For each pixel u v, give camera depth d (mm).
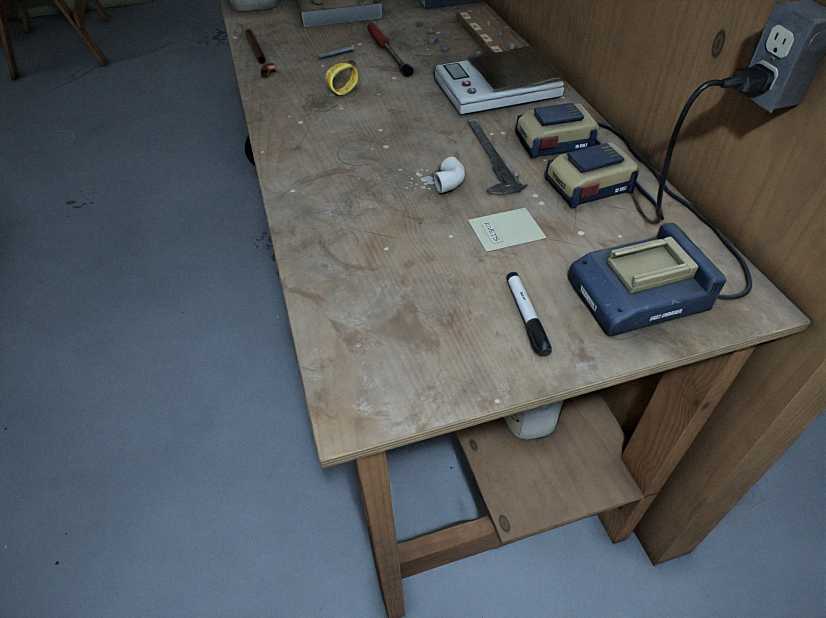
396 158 998
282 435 1550
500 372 693
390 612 1198
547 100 1120
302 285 797
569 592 1275
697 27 812
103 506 1427
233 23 1393
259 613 1259
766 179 759
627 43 966
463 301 772
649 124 960
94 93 2834
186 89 2843
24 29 3363
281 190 943
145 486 1460
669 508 1183
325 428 647
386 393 676
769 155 746
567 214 889
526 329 737
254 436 1549
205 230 2124
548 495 1151
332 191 939
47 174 2381
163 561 1336
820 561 1309
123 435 1559
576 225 871
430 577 1302
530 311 734
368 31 1348
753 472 1006
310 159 1001
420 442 1528
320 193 936
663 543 1240
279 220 892
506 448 1222
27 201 2261
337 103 1128
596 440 1230
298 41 1319
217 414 1597
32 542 1371
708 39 798
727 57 774
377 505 812
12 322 1839
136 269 1992
